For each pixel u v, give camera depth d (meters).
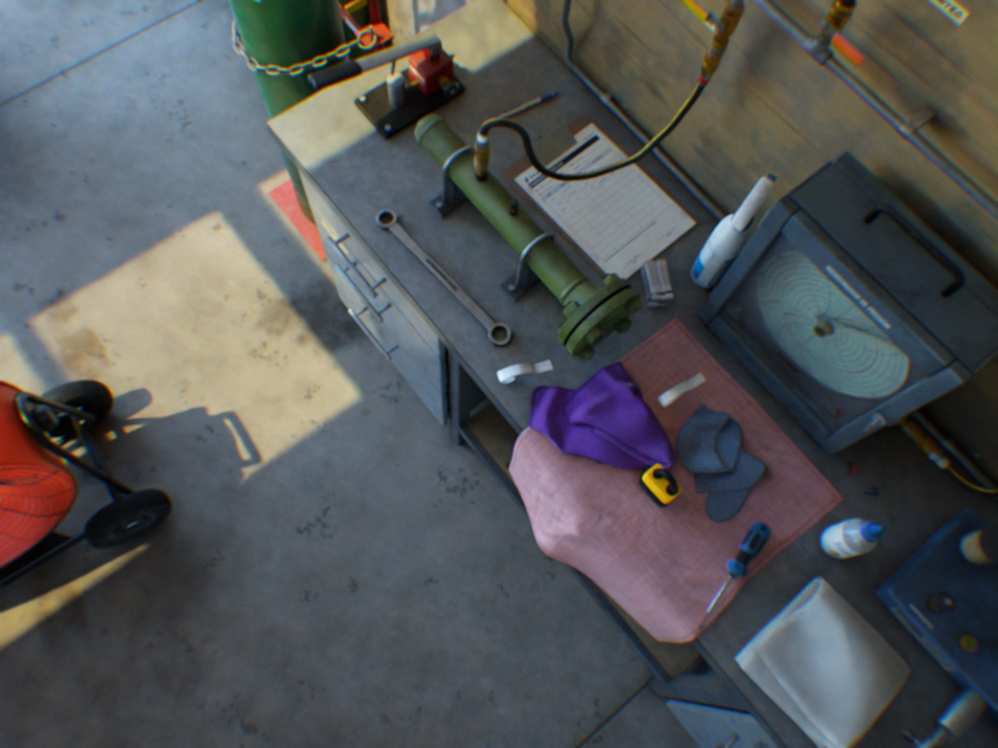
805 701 1.264
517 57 1.674
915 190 1.144
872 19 1.038
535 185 1.567
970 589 1.284
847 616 1.275
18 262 2.393
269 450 2.238
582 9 1.515
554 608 2.131
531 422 1.400
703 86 1.301
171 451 2.223
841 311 1.215
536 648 2.095
